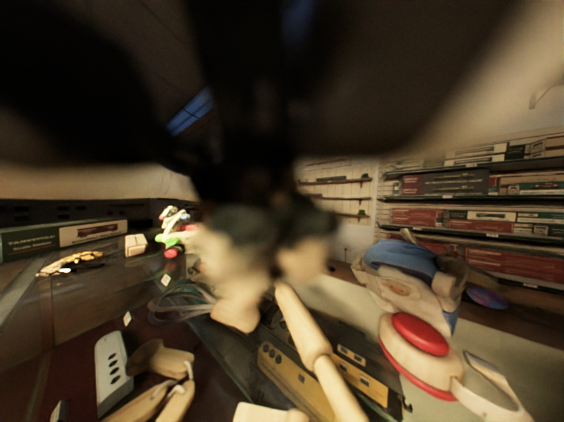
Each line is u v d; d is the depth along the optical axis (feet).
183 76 4.747
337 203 5.671
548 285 2.579
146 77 4.813
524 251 3.077
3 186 0.234
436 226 3.729
